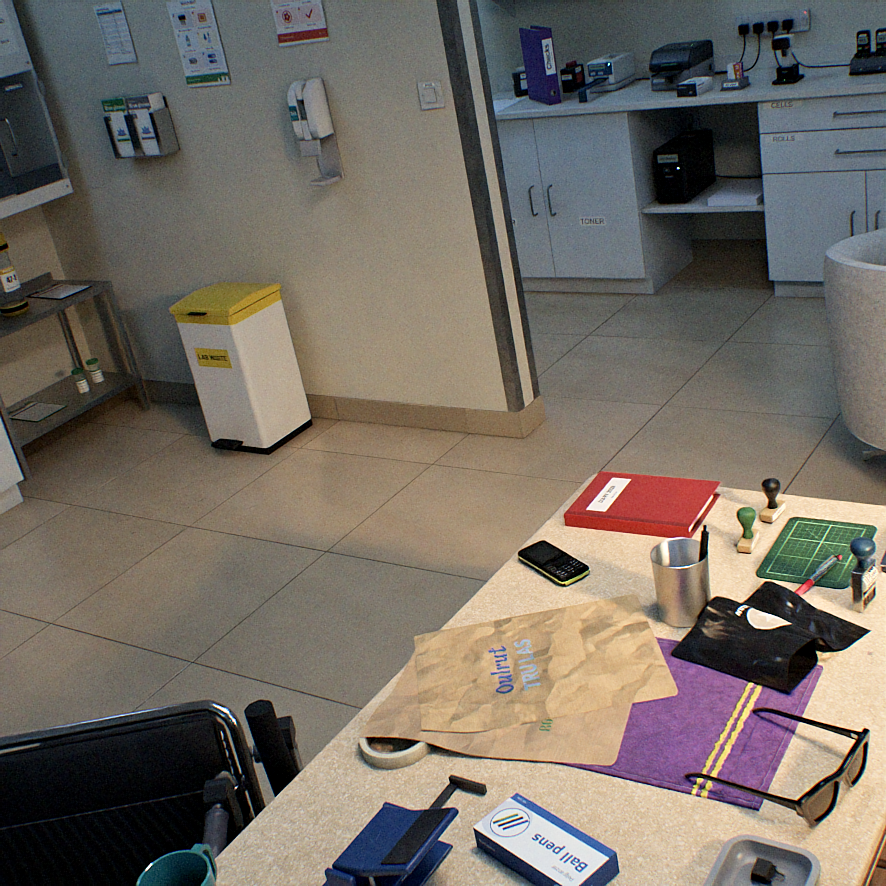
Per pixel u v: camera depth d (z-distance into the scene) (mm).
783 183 4647
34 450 4882
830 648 1498
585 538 1889
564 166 5137
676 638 1604
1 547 4091
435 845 1326
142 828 1677
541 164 5194
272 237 4340
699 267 5469
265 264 4423
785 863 1213
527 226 5379
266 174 4215
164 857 1262
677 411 4098
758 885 1198
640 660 1564
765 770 1341
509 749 1452
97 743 1731
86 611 3573
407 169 3871
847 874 1193
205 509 4071
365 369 4390
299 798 1448
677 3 5077
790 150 4573
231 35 4013
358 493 3968
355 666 3053
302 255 4300
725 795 1317
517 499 3724
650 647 1586
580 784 1381
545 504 3660
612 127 4931
